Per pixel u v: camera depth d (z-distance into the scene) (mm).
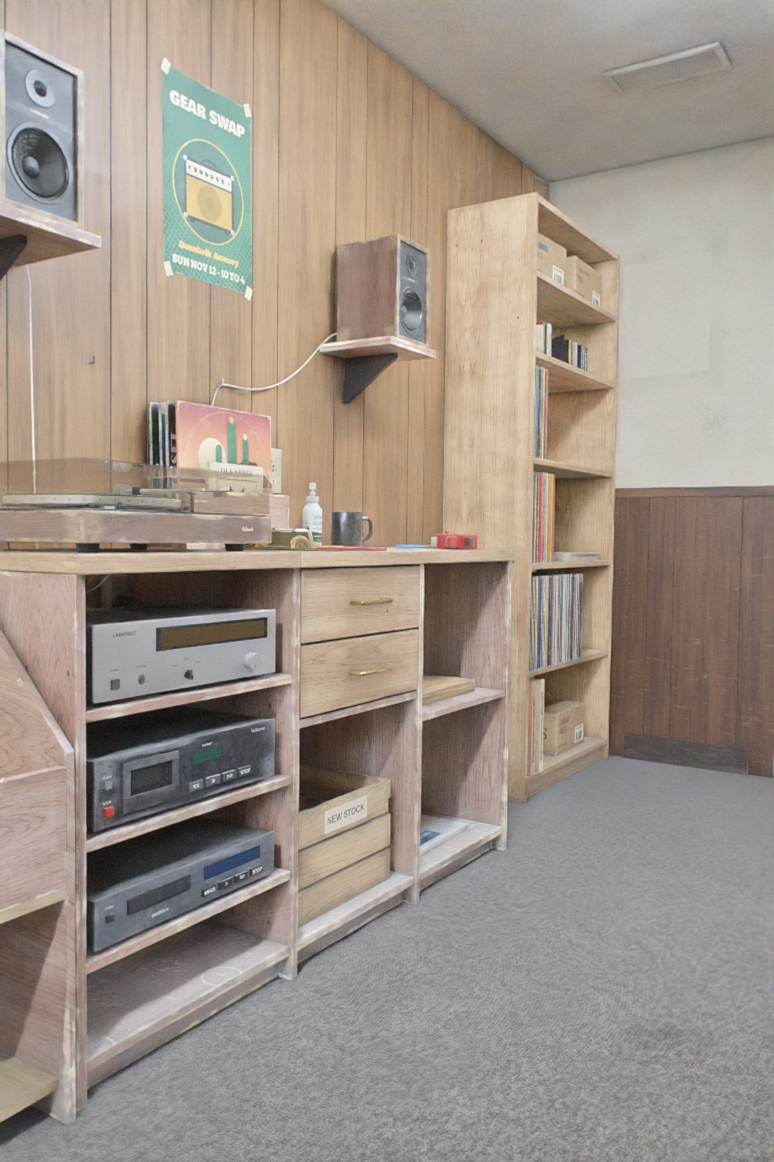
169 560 1535
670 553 3703
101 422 2031
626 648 3812
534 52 2873
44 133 1625
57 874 1373
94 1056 1469
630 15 2664
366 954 1993
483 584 2671
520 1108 1461
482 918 2189
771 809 3111
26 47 1578
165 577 2024
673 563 3700
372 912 2173
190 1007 1642
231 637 1700
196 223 2243
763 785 3416
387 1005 1777
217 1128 1402
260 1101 1471
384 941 2058
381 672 2101
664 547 3715
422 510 3166
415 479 3121
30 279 1872
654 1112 1455
